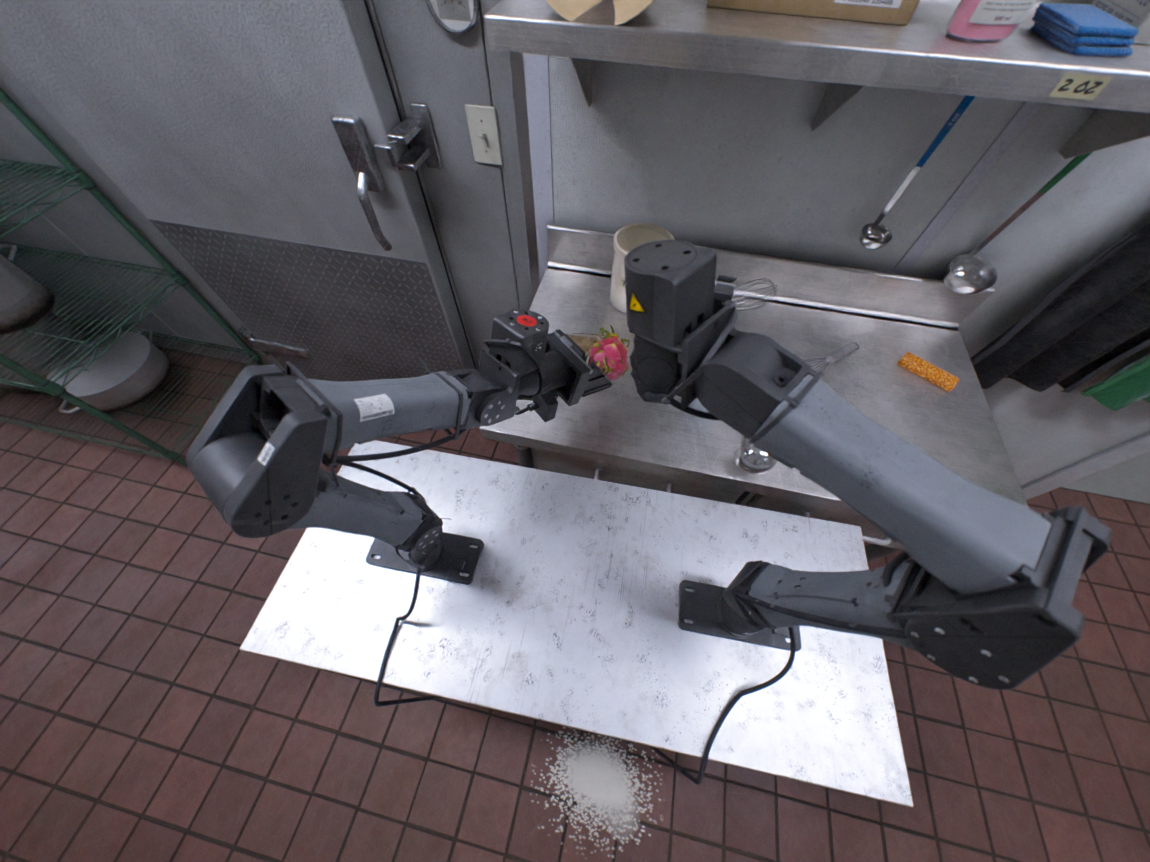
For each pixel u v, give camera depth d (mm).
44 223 1510
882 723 567
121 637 1407
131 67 881
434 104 891
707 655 609
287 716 1296
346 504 424
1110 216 794
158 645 1395
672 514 727
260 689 1331
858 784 532
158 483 1715
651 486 912
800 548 697
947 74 494
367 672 592
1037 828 1175
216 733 1269
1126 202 771
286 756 1241
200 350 2062
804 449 297
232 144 980
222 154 1008
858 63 503
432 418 447
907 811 1191
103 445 1809
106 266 1647
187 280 1577
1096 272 837
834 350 964
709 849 1144
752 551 693
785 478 783
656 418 854
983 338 1067
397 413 402
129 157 1076
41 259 1707
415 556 582
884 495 272
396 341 1489
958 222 859
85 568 1527
